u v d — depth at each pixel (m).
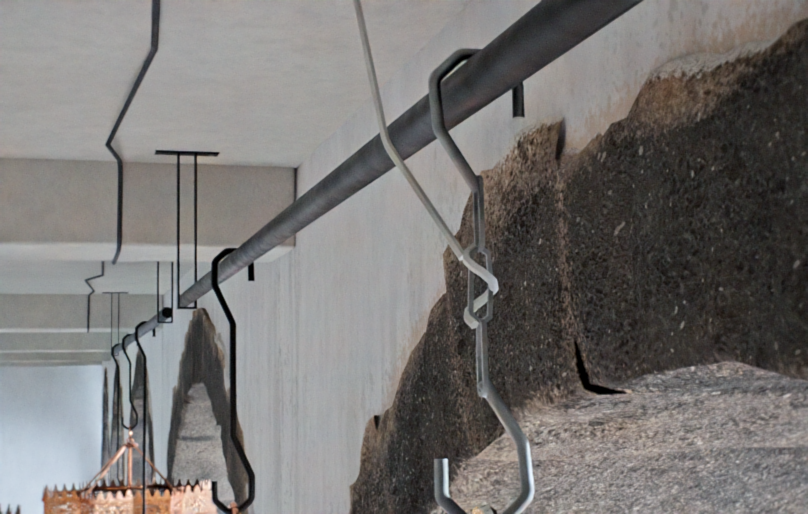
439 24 1.253
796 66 0.635
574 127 0.934
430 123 0.602
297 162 2.023
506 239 1.046
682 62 0.755
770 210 0.657
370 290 1.558
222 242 2.022
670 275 0.764
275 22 1.237
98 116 1.654
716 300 0.708
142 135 1.785
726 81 0.704
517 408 1.029
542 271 0.964
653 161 0.790
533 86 1.018
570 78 0.943
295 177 2.084
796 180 0.633
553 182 0.950
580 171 0.905
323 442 1.832
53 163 1.961
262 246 1.122
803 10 0.644
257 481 2.457
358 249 1.625
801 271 0.629
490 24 1.124
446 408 1.209
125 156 1.946
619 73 0.859
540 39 0.460
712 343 0.716
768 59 0.659
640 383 0.845
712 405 1.009
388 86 1.482
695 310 0.738
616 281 0.842
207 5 1.178
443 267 1.256
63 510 3.360
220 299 1.359
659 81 0.781
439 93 0.550
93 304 4.826
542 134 0.971
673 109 0.763
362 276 1.601
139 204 1.991
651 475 1.252
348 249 1.683
